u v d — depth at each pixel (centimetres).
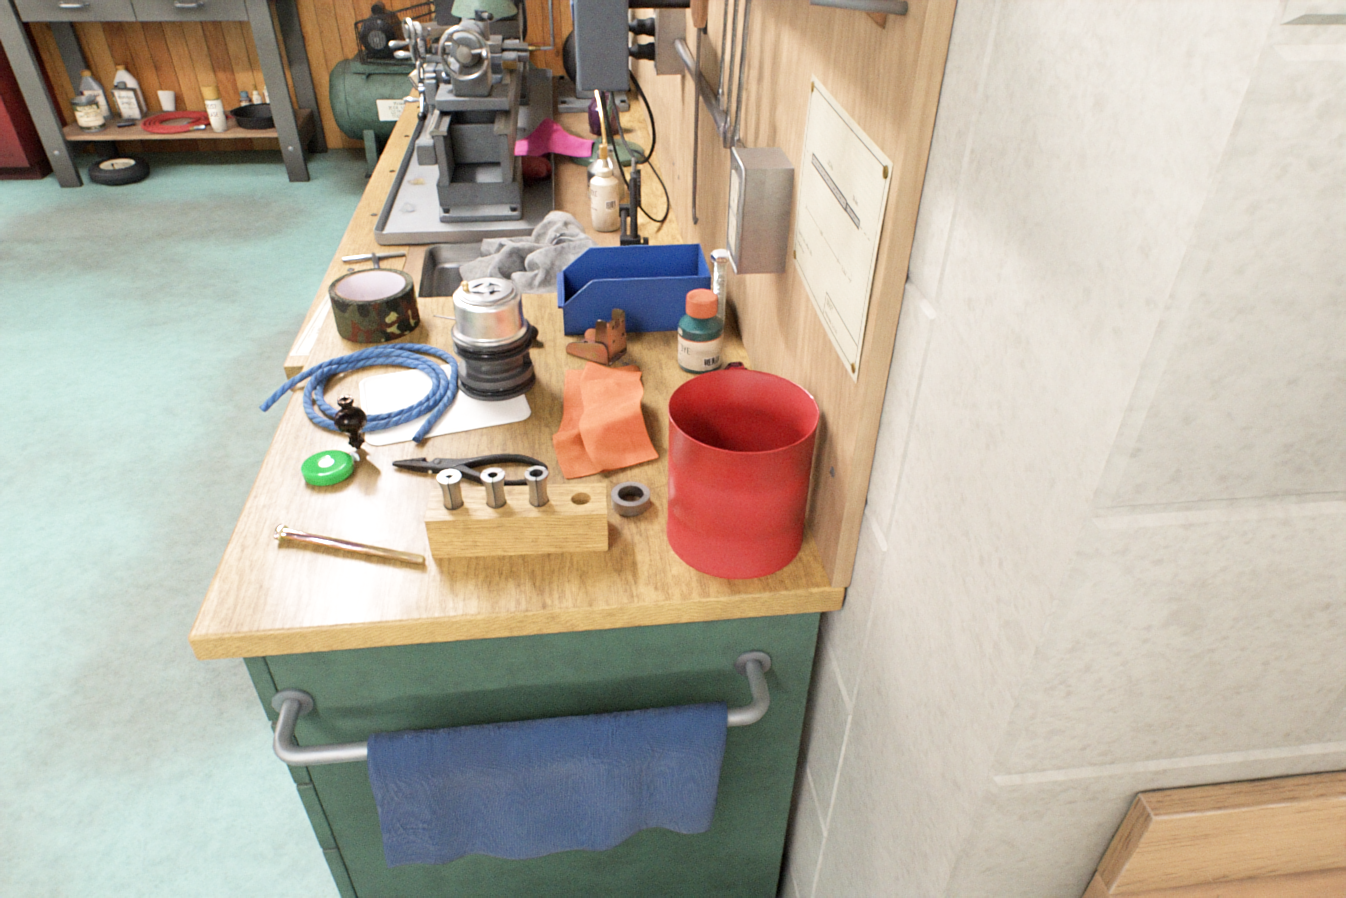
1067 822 56.3
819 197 74.2
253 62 430.3
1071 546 42.0
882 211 59.4
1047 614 44.6
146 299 318.5
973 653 53.6
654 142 129.0
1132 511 40.9
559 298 113.6
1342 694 52.0
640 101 245.1
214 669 184.5
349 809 90.0
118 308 312.6
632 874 104.1
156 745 169.5
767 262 87.7
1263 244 32.8
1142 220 35.4
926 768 62.5
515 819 80.1
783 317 90.2
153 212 384.6
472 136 175.3
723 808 98.2
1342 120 30.3
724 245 122.8
